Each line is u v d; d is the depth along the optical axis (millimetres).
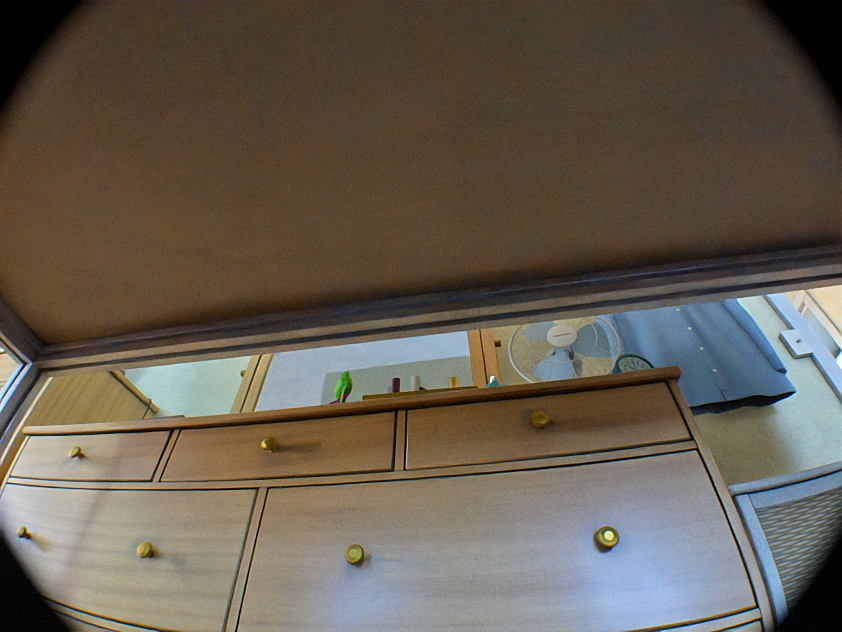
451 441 763
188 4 374
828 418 1098
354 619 575
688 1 367
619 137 479
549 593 555
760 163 491
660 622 495
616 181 520
